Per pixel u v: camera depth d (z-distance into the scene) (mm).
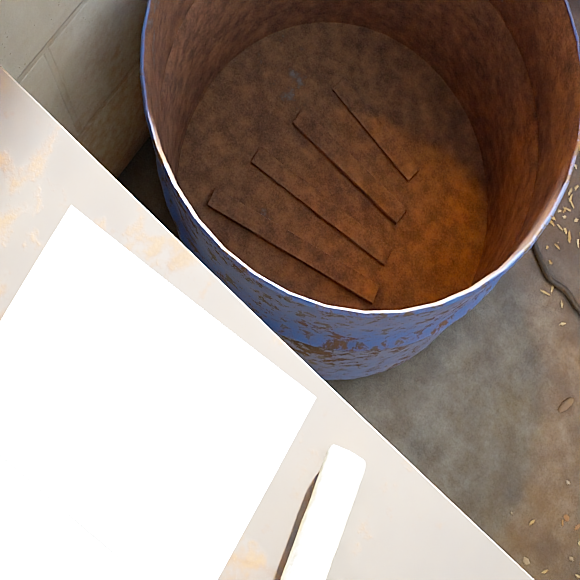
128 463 516
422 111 1426
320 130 1392
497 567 514
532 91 1165
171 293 542
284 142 1399
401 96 1430
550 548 1298
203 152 1388
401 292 1351
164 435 521
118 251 547
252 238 1358
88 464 515
